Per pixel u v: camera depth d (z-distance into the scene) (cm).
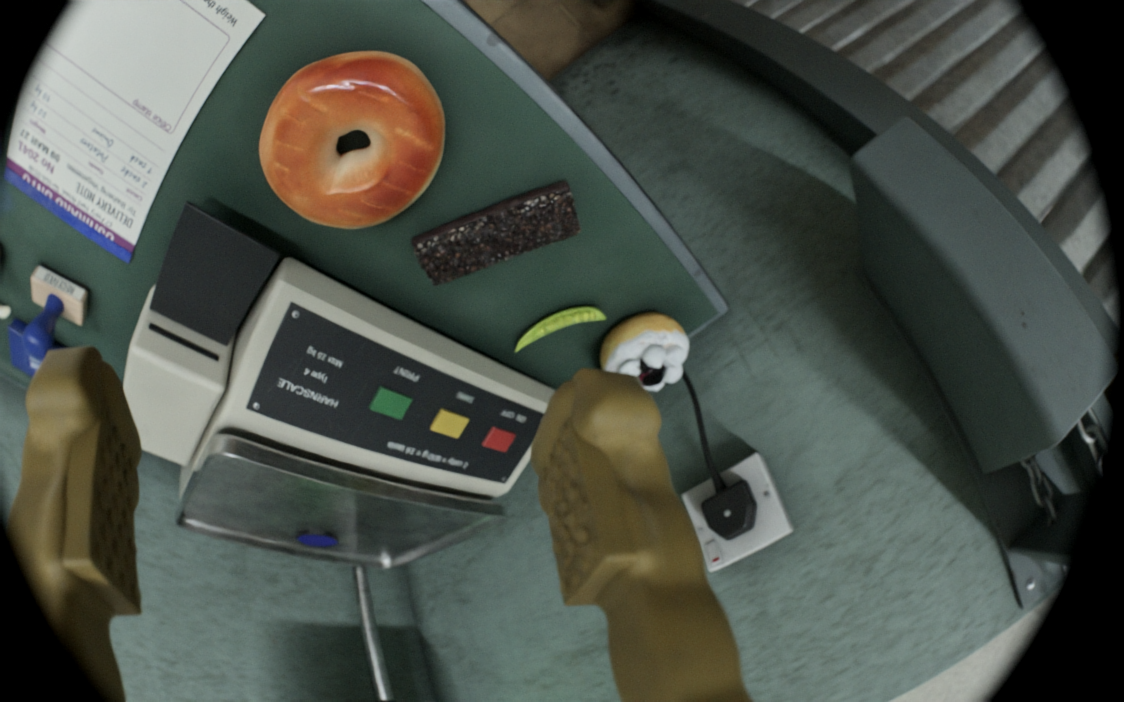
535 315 39.0
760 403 42.8
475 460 40.8
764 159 52.1
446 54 20.8
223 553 41.9
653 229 35.0
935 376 29.1
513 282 35.4
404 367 32.6
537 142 26.7
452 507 38.9
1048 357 12.5
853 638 26.2
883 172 23.6
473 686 48.6
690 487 44.2
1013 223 15.6
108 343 26.0
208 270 21.7
